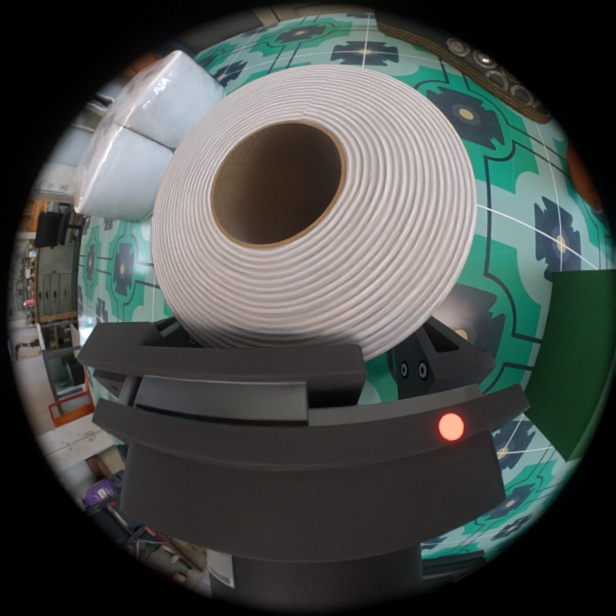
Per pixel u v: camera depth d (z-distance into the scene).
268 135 0.056
